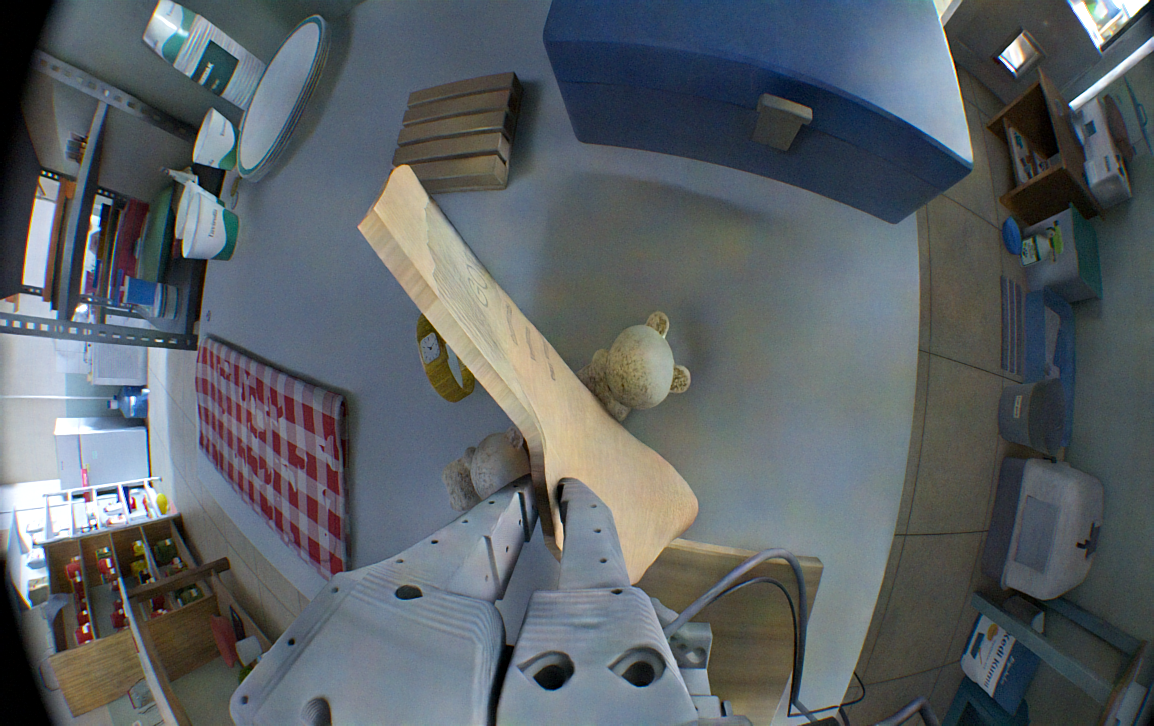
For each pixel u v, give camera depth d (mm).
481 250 238
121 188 477
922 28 110
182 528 1435
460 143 220
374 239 54
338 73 278
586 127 208
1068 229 437
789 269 208
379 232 54
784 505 204
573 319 227
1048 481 464
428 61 255
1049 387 486
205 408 297
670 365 188
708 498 212
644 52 139
